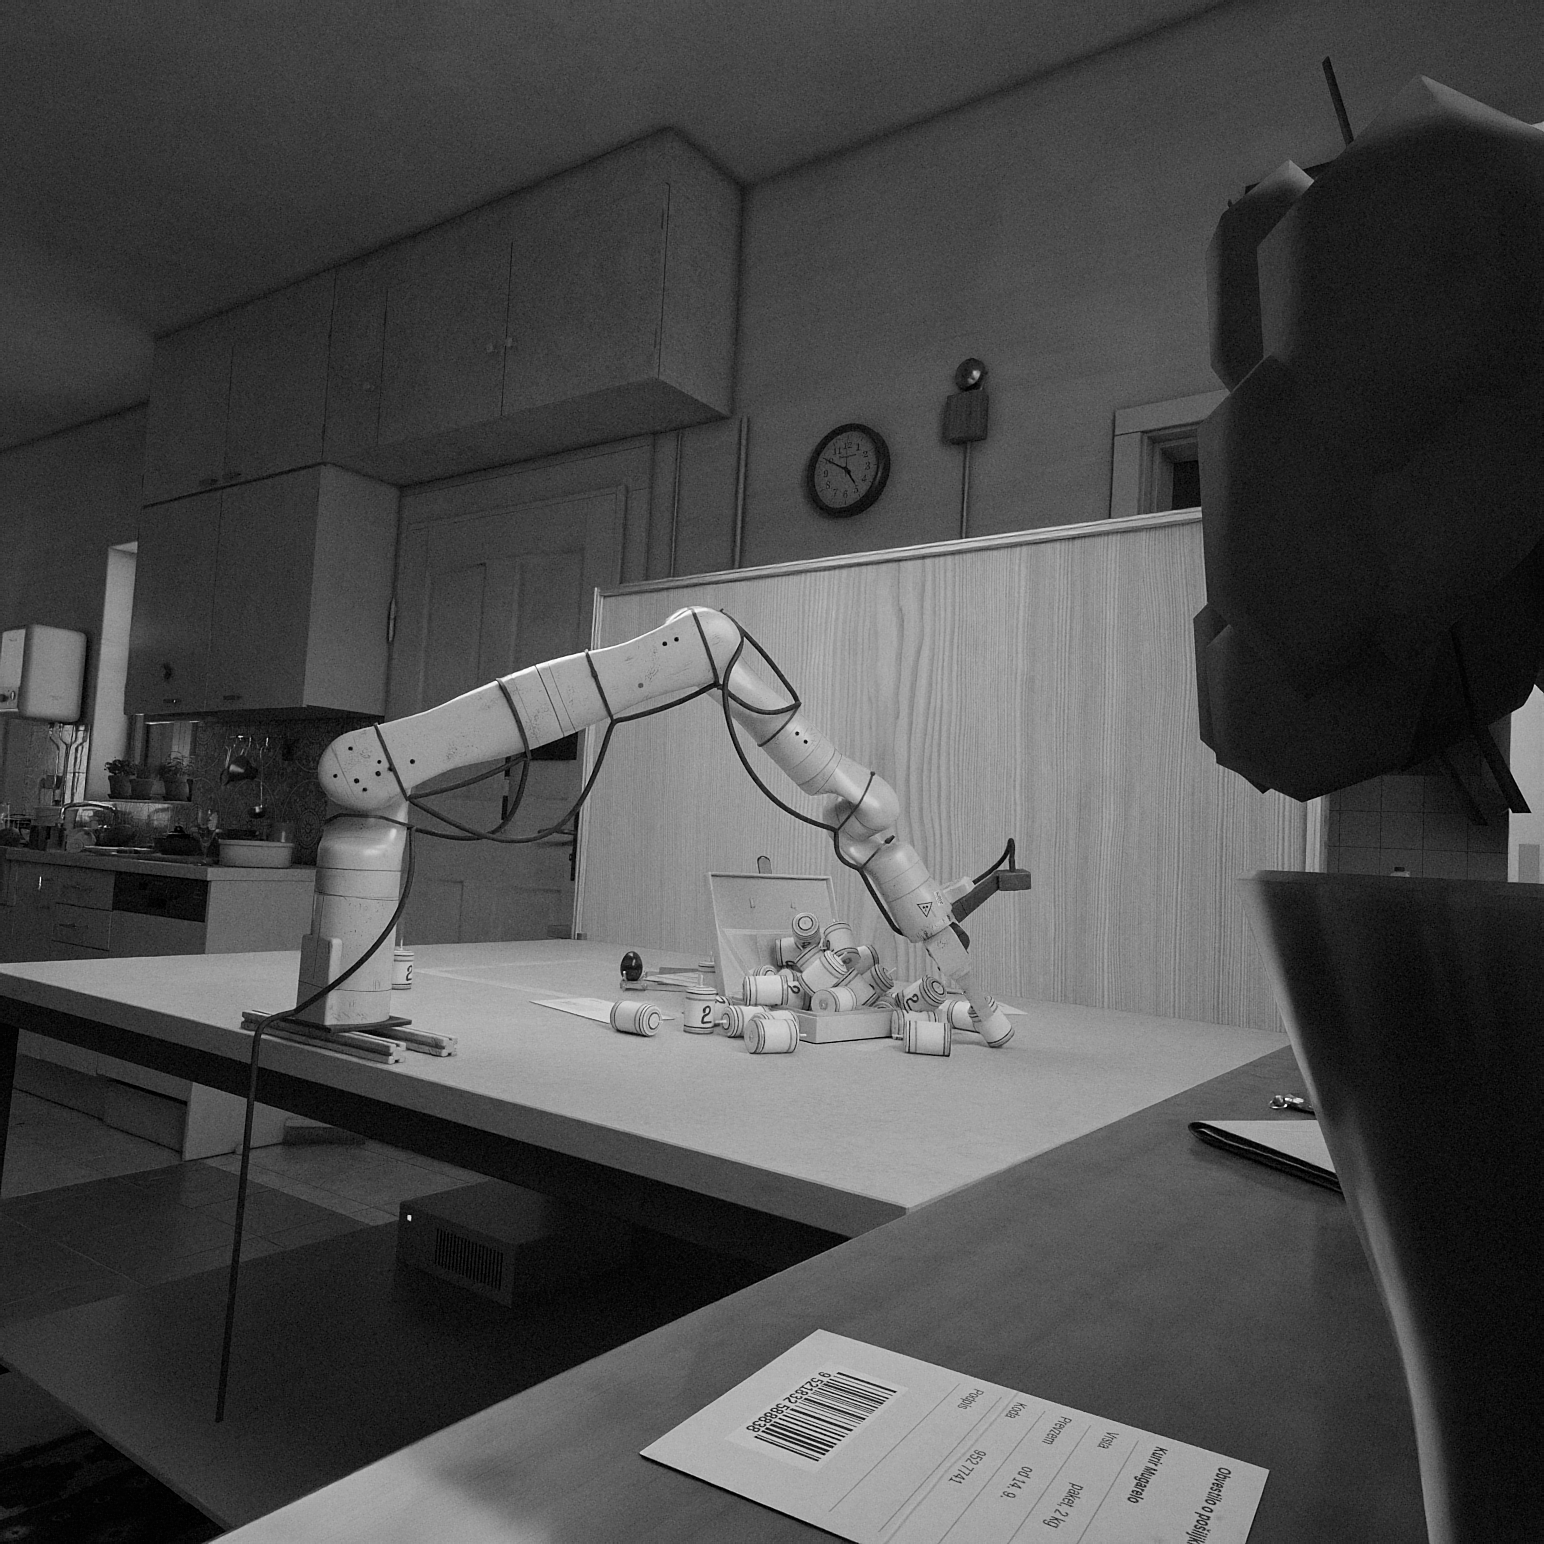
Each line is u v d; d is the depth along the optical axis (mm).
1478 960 110
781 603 2550
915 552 2330
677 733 2705
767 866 1772
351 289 3904
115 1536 1728
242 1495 1435
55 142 3370
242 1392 1686
